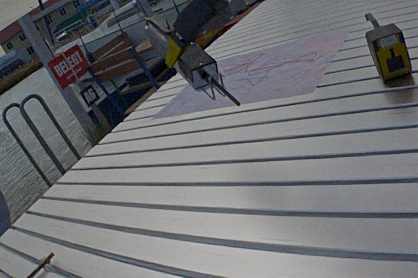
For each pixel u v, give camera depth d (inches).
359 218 14.27
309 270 13.38
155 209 22.16
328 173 17.57
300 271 13.54
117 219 23.20
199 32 18.05
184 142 28.28
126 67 85.39
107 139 37.70
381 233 13.08
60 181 34.02
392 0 34.44
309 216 16.31
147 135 33.20
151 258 18.37
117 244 20.81
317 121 21.98
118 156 32.24
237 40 47.30
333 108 22.35
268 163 20.74
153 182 25.24
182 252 17.71
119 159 31.54
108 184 28.84
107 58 85.82
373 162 16.59
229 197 19.77
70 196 29.86
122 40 126.64
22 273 22.78
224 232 17.57
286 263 14.21
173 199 22.19
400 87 20.67
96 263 20.10
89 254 21.21
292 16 45.63
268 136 23.23
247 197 19.05
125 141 35.24
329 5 42.71
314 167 18.48
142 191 24.82
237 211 18.80
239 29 52.34
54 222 27.12
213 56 45.81
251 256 15.44
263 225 16.73
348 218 14.58
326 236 14.38
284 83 28.91
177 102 37.00
